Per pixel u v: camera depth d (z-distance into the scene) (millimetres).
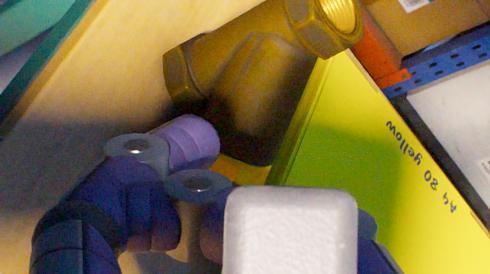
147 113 399
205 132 292
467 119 2022
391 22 1913
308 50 375
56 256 219
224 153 384
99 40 391
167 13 430
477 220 598
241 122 381
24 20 580
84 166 364
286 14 368
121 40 401
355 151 485
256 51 379
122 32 403
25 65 410
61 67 371
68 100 368
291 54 376
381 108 518
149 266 373
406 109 2135
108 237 237
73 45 382
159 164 271
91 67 383
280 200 125
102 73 387
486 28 1833
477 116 2008
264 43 377
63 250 220
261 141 384
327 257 124
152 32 418
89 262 216
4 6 594
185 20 438
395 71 1935
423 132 2164
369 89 515
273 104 380
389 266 222
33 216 338
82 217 236
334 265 124
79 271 212
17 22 583
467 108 2002
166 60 410
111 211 245
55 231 229
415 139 536
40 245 228
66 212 238
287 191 126
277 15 373
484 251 558
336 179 464
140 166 265
